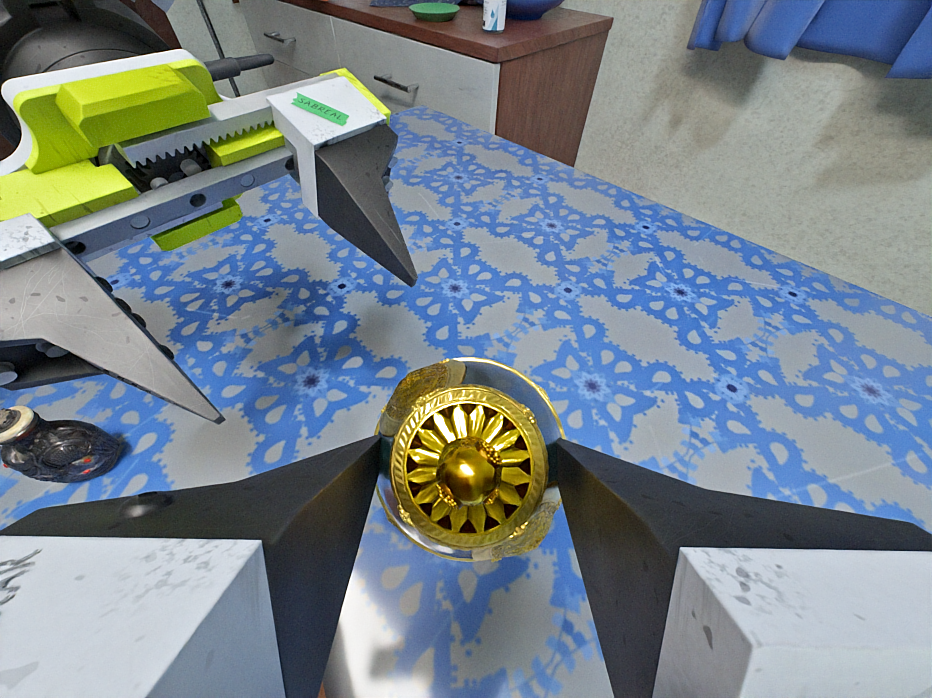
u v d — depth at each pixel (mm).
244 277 423
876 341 375
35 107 100
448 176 580
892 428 313
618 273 437
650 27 791
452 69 724
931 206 654
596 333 376
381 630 223
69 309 95
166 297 400
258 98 138
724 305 405
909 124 621
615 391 333
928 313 732
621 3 804
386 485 94
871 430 312
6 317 89
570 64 801
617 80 891
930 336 380
